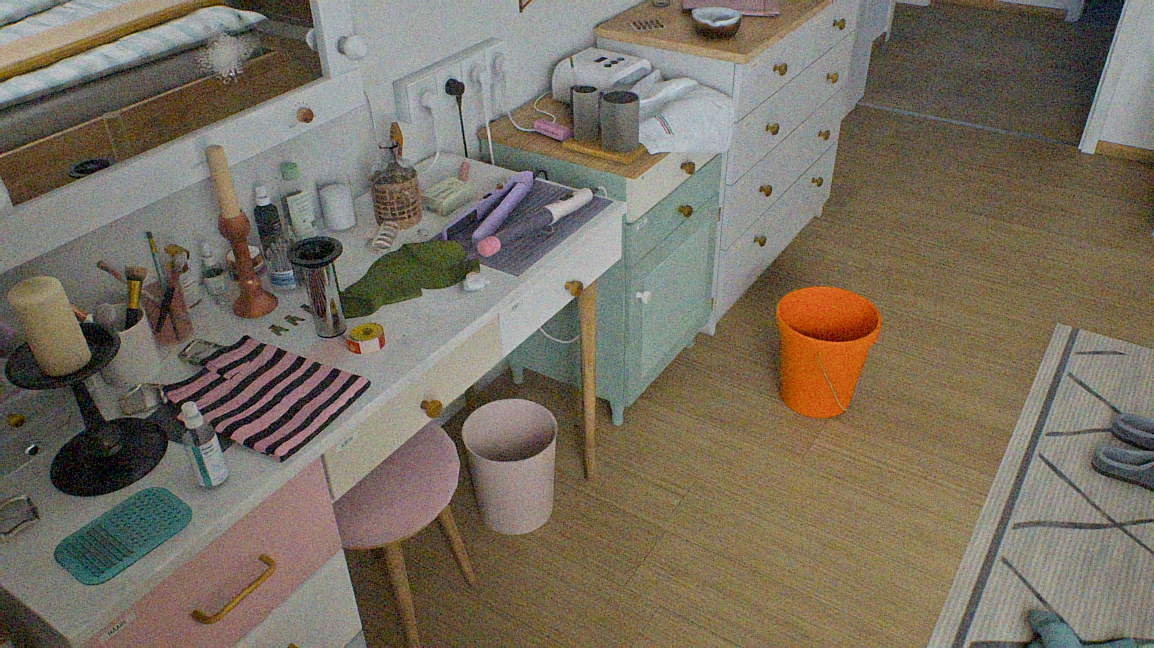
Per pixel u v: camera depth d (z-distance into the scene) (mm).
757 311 2866
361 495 1622
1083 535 2096
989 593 1971
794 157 2842
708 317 2653
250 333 1506
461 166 1967
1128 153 3659
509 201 1793
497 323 1594
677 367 2644
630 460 2335
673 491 2244
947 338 2730
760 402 2509
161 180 1475
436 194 1822
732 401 2515
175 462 1259
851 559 2061
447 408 2458
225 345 1480
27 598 1076
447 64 1985
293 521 1301
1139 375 2560
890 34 5000
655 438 2401
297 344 1478
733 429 2422
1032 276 2996
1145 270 3010
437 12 1958
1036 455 2311
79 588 1086
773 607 1960
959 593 1973
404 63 1922
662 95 2235
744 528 2142
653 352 2375
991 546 2075
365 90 1852
